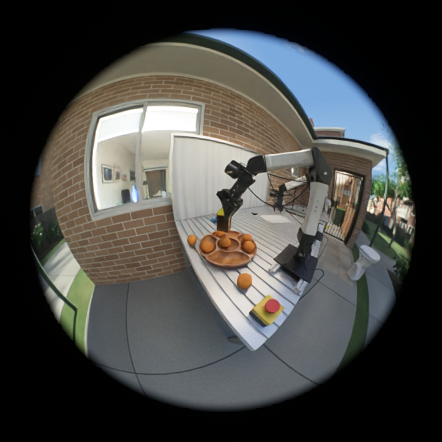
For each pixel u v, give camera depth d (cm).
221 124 77.1
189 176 77.0
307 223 27.3
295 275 30.3
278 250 47.5
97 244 48.4
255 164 29.2
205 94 49.7
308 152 18.9
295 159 22.8
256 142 107.8
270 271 32.7
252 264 39.5
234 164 34.7
